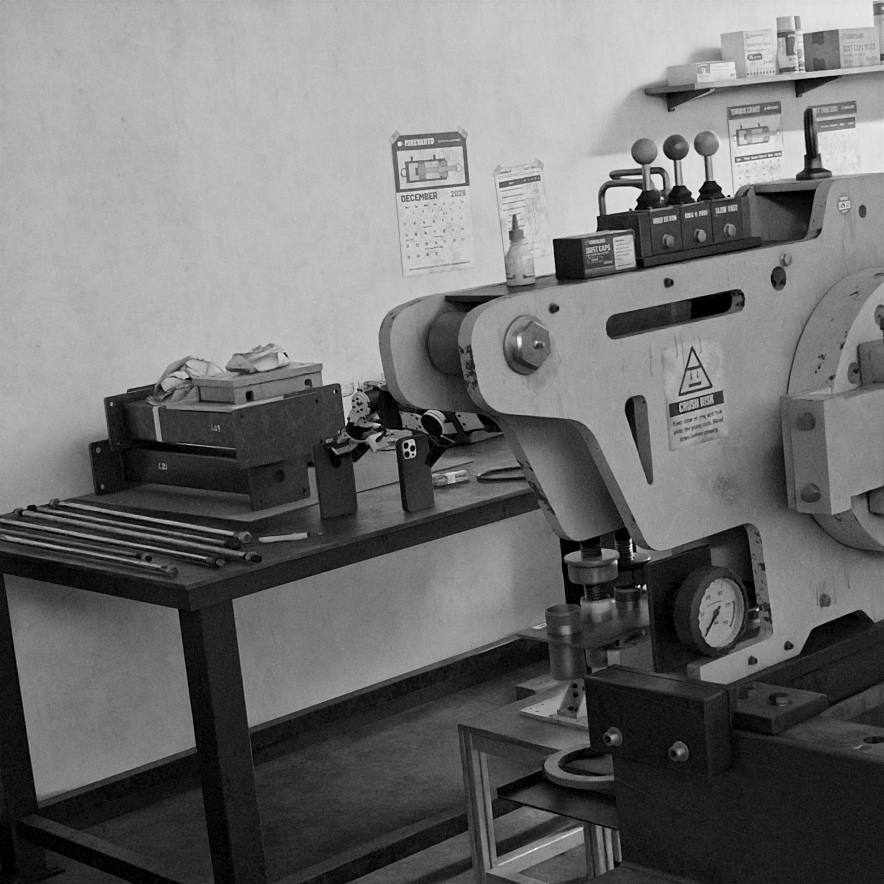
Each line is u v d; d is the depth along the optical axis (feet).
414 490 14.222
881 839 7.316
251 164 17.606
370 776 17.407
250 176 17.607
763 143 22.488
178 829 16.562
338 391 15.390
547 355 7.182
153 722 17.246
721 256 7.926
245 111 17.526
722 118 21.985
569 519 8.051
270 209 17.780
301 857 15.624
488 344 7.057
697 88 20.577
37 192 16.149
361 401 13.811
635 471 7.635
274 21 17.685
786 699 7.775
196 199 17.225
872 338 8.227
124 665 17.004
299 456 15.061
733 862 7.910
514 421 7.802
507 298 7.117
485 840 13.737
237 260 17.564
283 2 17.741
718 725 7.713
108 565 13.463
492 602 19.989
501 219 19.741
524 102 19.874
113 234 16.669
